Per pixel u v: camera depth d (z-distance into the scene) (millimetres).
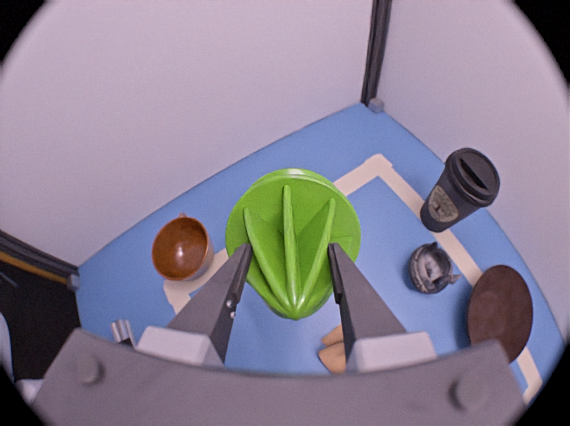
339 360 264
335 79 433
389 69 411
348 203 133
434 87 338
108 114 249
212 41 256
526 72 154
